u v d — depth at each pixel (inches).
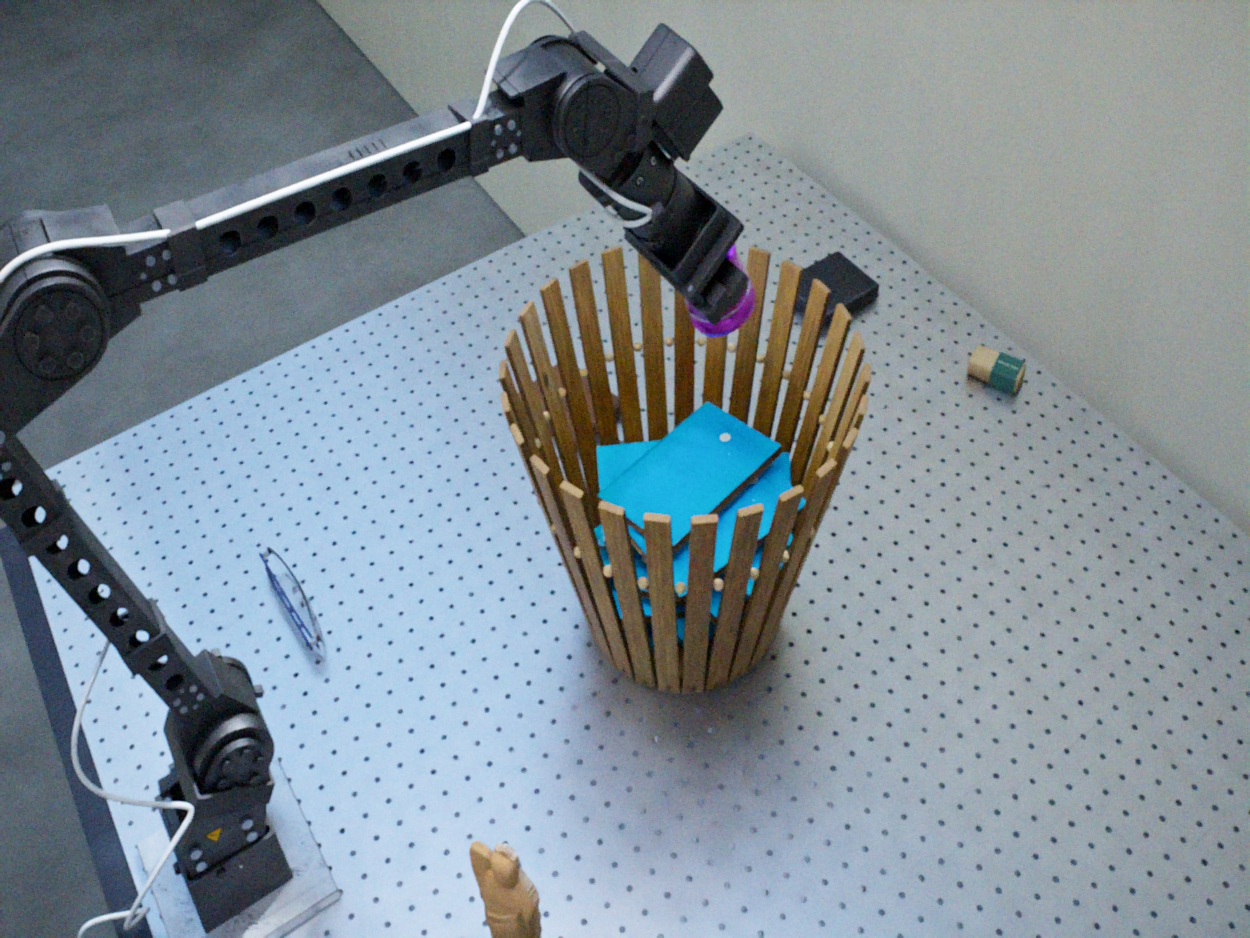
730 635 45.59
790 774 46.13
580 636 50.73
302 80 141.98
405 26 129.73
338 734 47.86
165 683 36.74
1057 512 54.40
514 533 54.59
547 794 45.88
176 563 53.95
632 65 37.23
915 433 58.11
